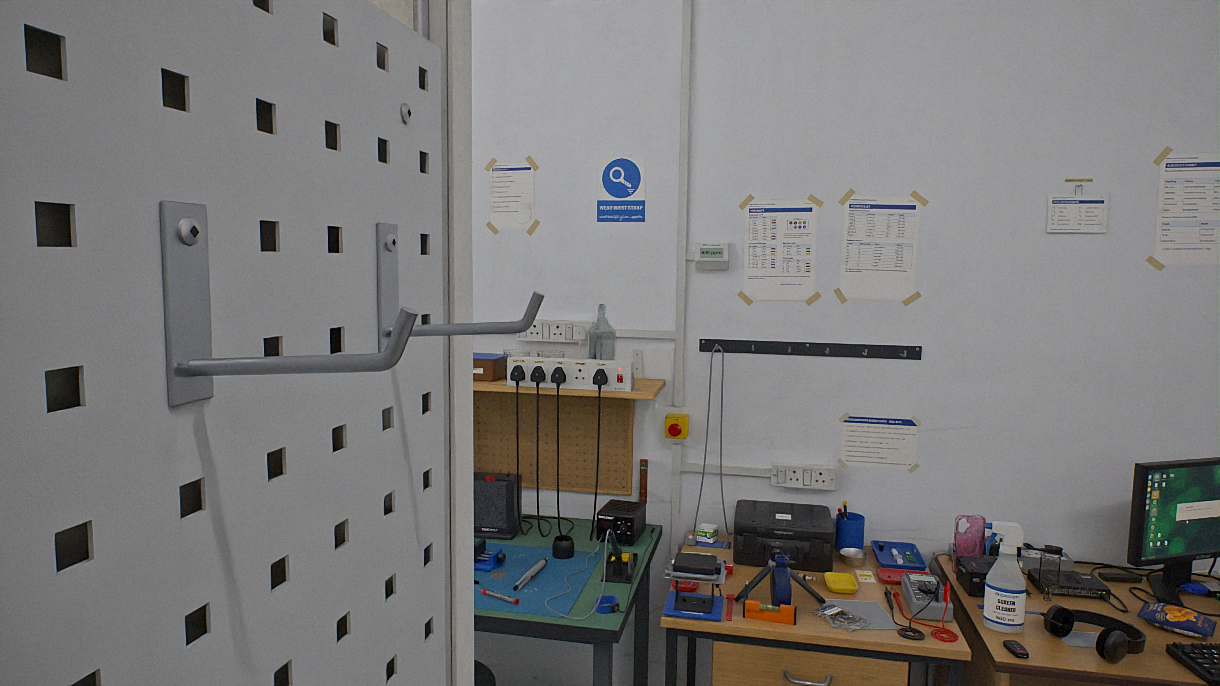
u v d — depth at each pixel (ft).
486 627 5.779
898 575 6.687
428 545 1.289
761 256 7.403
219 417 0.747
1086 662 5.280
